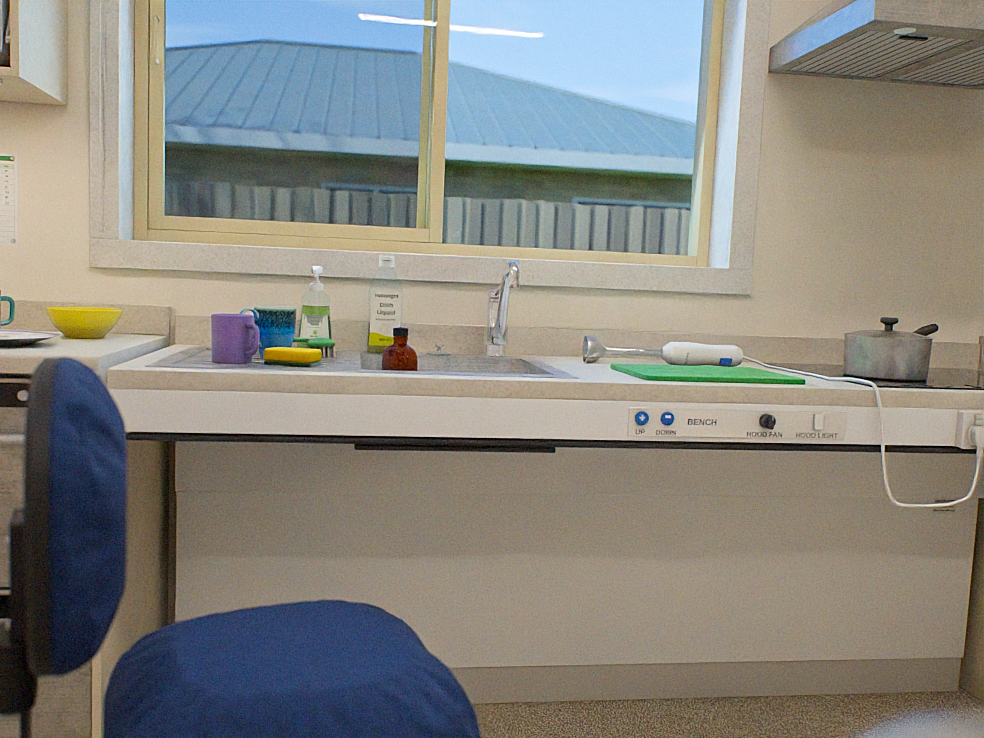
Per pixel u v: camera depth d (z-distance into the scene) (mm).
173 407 1590
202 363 1761
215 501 2133
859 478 2343
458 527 2224
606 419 1706
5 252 2105
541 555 2262
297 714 1040
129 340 1951
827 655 2405
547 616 2281
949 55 2084
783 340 2376
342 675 1113
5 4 1798
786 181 2360
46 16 1928
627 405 1709
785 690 2406
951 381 1998
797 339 2382
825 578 2381
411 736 1056
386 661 1159
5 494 1596
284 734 1020
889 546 2398
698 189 2475
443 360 2104
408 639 1248
